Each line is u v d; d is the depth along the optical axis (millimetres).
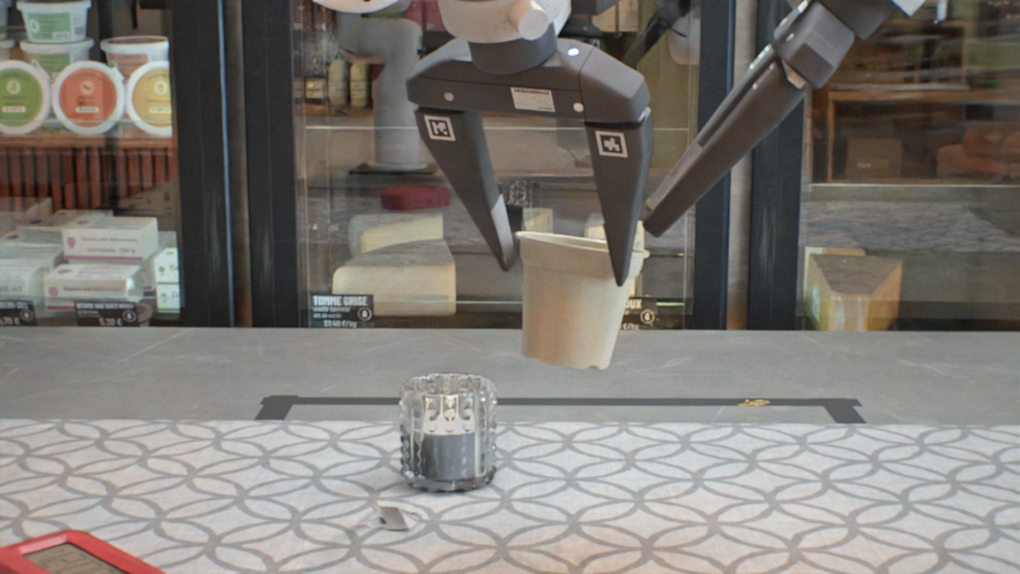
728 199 1818
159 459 1247
